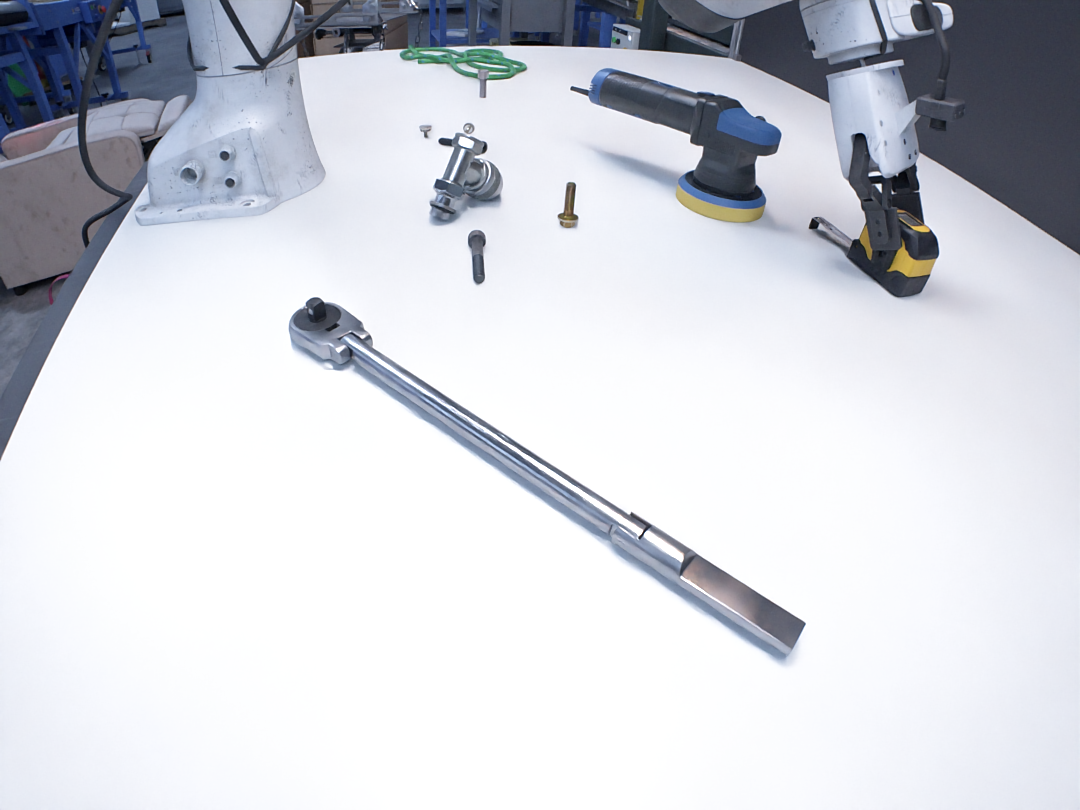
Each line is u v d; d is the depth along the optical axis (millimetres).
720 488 342
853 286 535
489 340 430
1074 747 225
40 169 1528
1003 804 208
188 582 273
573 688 252
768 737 237
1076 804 207
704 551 309
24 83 2332
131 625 251
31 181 1535
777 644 260
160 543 287
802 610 285
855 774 223
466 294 472
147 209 562
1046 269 650
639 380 408
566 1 2522
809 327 474
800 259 564
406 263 504
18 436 330
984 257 640
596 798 217
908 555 311
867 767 225
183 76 4305
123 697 225
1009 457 376
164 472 322
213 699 232
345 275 485
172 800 197
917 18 405
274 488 321
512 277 495
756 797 218
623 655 265
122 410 356
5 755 197
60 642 238
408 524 311
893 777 221
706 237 579
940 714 241
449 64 1115
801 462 361
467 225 562
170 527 295
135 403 361
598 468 347
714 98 580
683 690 253
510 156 710
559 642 268
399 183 632
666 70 1209
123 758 205
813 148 870
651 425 376
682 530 318
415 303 459
